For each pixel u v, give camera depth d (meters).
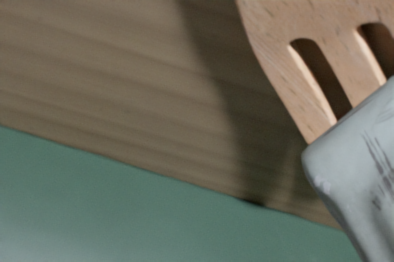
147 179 0.367
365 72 0.282
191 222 0.367
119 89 0.323
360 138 0.128
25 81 0.326
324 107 0.299
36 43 0.305
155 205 0.364
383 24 0.264
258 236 0.377
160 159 0.363
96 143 0.358
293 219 0.387
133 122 0.341
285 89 0.295
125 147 0.358
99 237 0.349
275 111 0.324
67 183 0.353
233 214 0.376
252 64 0.301
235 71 0.305
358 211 0.125
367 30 0.279
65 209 0.348
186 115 0.333
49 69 0.318
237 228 0.375
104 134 0.352
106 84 0.321
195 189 0.374
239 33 0.288
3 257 0.331
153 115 0.335
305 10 0.262
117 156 0.365
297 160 0.351
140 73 0.313
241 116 0.329
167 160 0.363
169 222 0.363
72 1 0.284
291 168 0.357
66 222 0.346
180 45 0.297
